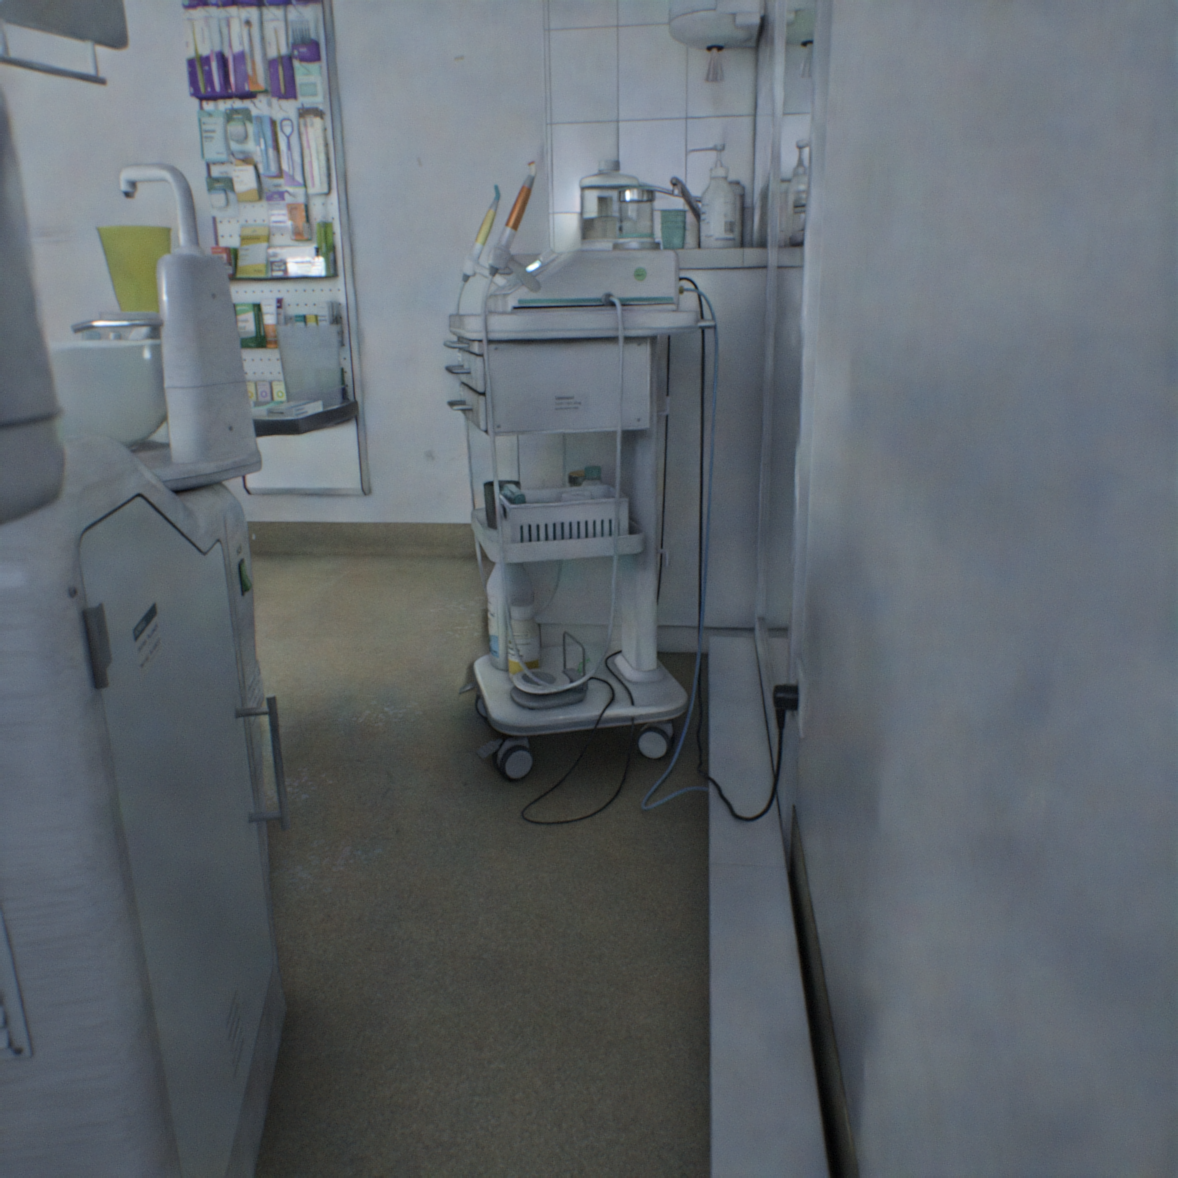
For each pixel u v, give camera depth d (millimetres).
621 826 1587
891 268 747
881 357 783
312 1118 1027
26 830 587
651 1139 993
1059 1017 377
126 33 1068
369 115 2975
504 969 1251
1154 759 302
